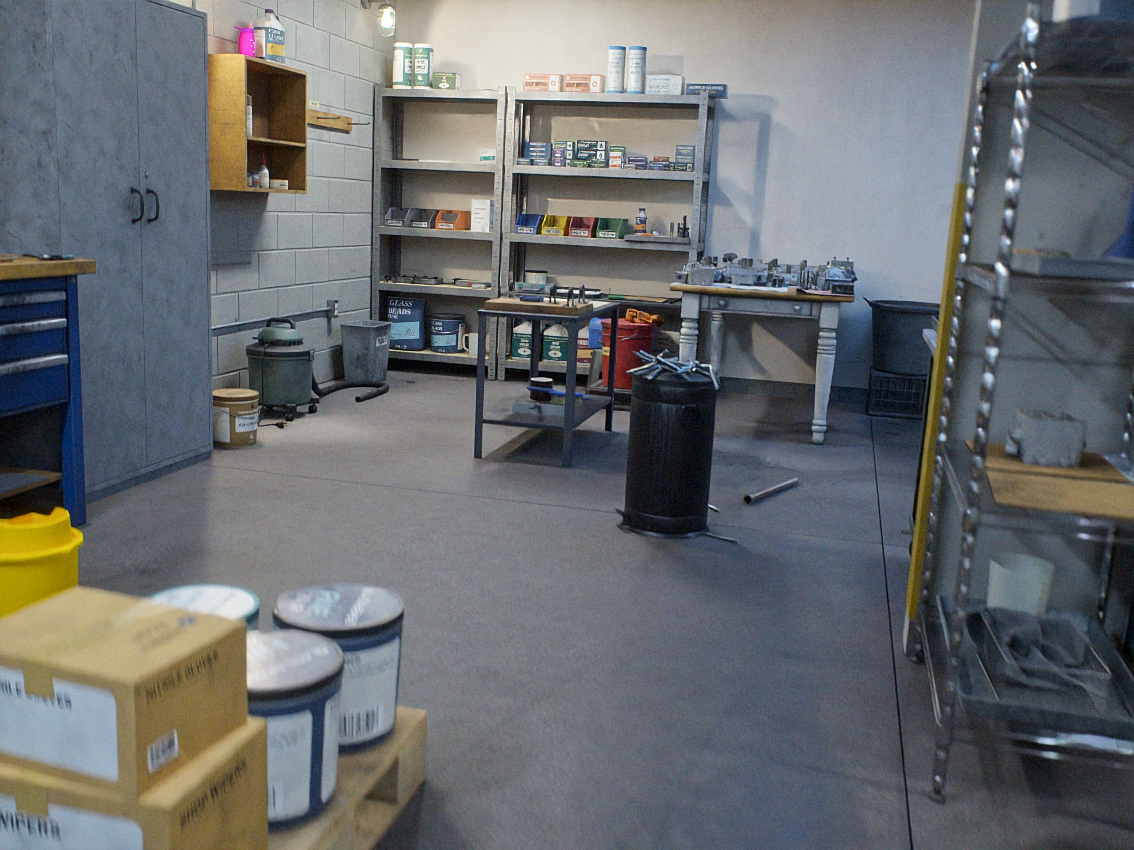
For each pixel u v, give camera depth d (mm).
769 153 6756
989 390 2012
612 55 6602
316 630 1888
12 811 1425
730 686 2659
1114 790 2251
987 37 2598
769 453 5307
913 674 2782
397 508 4053
